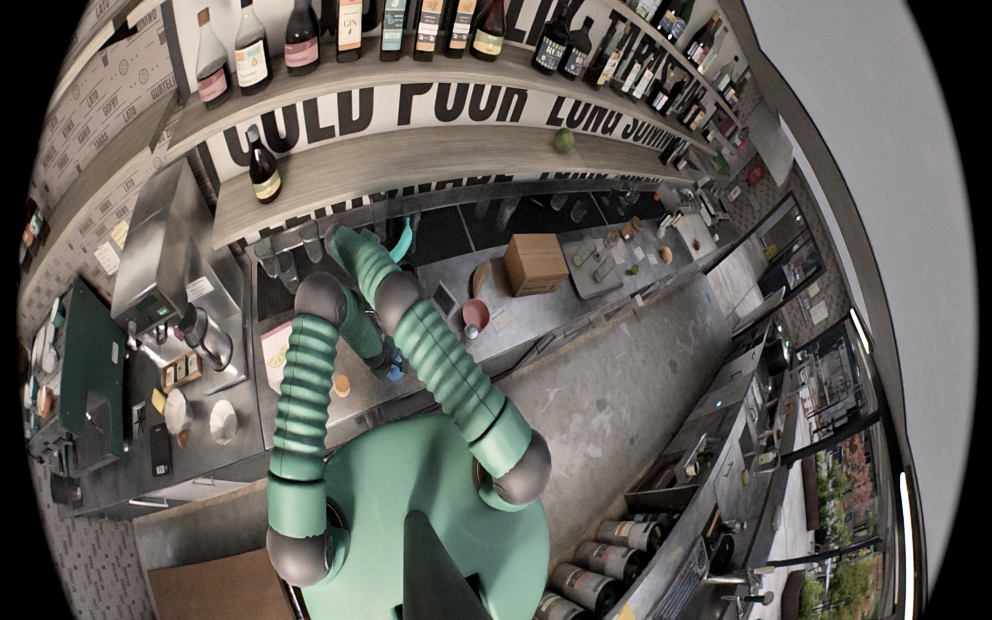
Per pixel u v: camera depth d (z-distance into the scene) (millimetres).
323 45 525
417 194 1237
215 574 681
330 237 577
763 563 1087
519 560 495
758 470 1652
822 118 444
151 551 578
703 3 753
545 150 1174
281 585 864
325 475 434
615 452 2263
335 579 369
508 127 1146
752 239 7050
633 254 1812
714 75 1231
